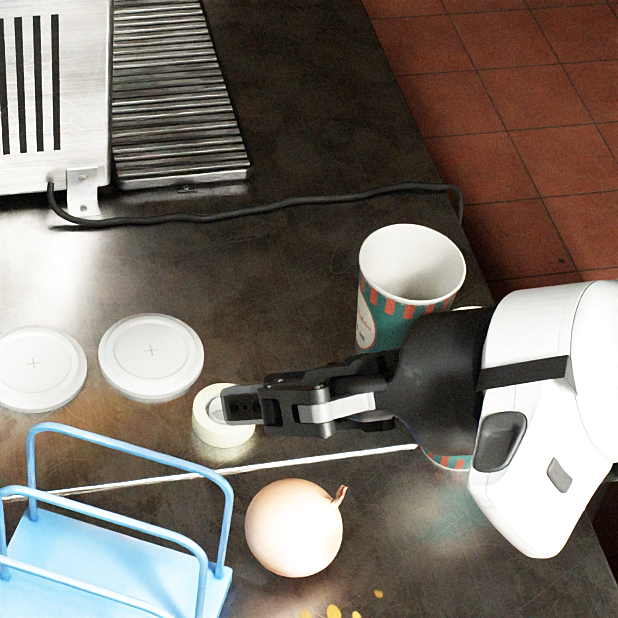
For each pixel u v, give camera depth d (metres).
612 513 2.273
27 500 1.142
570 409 0.645
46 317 1.280
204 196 1.405
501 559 1.134
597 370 0.636
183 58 1.528
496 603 1.105
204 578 0.979
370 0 3.208
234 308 1.304
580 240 2.711
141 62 1.518
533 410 0.643
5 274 1.313
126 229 1.365
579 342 0.643
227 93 1.492
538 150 2.887
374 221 1.397
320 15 1.627
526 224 2.732
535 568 1.130
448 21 3.174
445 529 1.151
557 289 0.679
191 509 1.148
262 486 1.169
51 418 1.202
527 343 0.661
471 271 1.358
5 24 1.217
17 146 1.321
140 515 1.140
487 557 1.135
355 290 1.330
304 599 1.097
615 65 3.106
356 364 0.744
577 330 0.646
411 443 1.210
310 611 1.090
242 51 1.570
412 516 1.158
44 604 1.058
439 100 2.976
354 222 1.394
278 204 1.395
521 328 0.667
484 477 0.638
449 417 0.694
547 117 2.963
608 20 3.223
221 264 1.342
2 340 1.243
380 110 1.516
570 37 3.166
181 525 1.137
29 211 1.373
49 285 1.308
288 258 1.353
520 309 0.677
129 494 1.154
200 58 1.530
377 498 1.168
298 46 1.584
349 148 1.470
